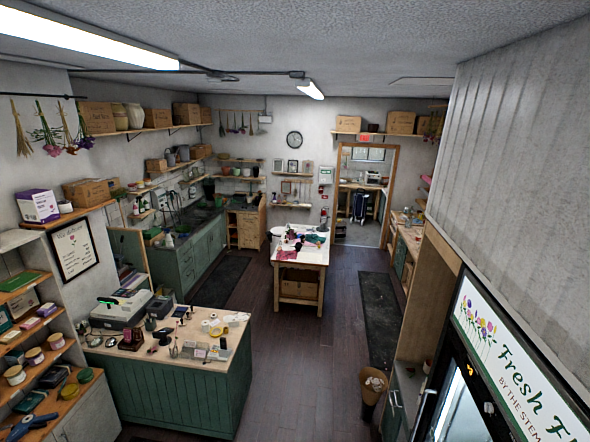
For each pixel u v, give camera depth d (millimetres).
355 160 7490
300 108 5059
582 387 630
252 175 5654
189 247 4106
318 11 735
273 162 5469
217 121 5361
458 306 1234
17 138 1611
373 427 2541
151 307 2443
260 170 5591
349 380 2978
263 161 5362
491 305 989
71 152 1905
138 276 3116
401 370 2074
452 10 700
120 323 2286
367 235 6489
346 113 4979
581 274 663
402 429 1977
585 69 696
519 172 910
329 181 5361
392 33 918
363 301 4219
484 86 1170
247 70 1918
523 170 892
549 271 758
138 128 3426
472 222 1179
